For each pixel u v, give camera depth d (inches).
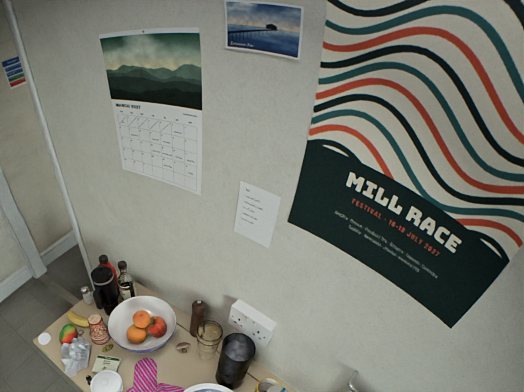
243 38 11.98
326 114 13.34
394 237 16.25
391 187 13.86
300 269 25.59
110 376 40.62
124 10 13.86
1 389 79.43
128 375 43.35
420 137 9.71
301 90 13.11
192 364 43.03
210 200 27.30
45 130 34.09
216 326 39.33
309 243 22.80
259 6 9.07
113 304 45.74
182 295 44.28
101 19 15.56
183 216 31.78
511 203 7.23
